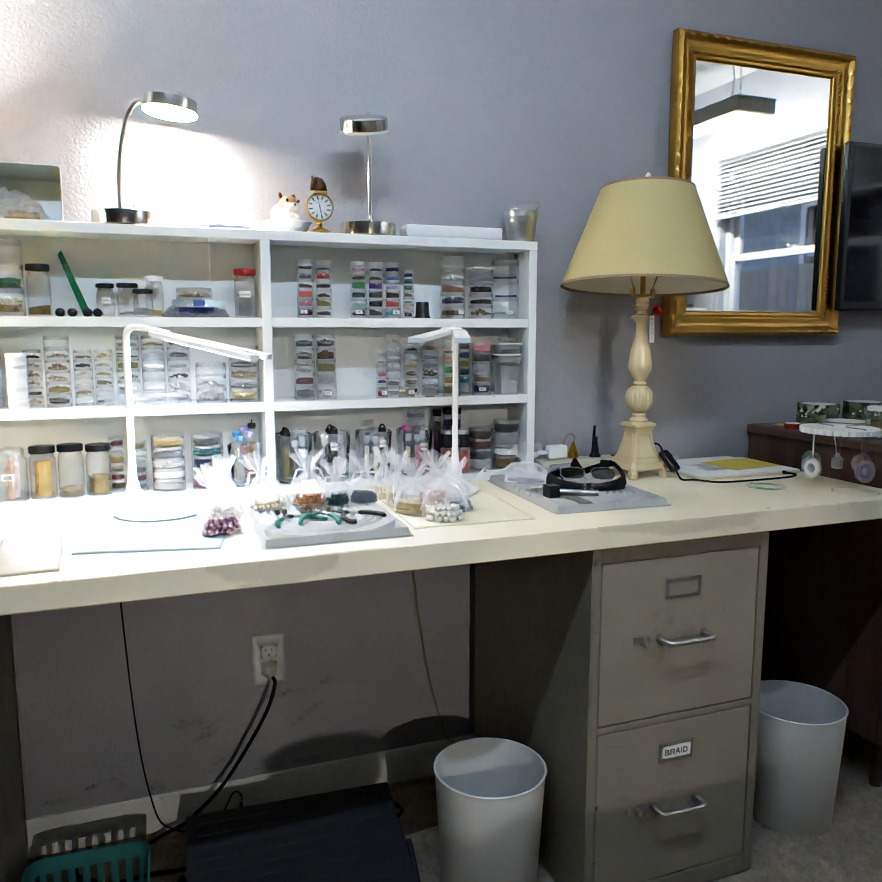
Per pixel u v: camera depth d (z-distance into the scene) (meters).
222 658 1.715
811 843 1.671
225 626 1.709
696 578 1.444
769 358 2.133
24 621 1.567
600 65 1.851
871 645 1.796
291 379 1.673
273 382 1.557
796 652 2.007
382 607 1.831
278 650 1.751
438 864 1.605
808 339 2.171
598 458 1.872
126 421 1.414
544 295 1.875
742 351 2.098
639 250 1.599
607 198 1.686
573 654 1.440
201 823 1.514
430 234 1.650
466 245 1.660
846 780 1.905
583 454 1.967
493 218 1.806
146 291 1.461
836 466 1.631
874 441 1.783
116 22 1.493
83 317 1.425
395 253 1.717
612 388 1.973
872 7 2.106
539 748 1.586
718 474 1.770
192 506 1.437
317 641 1.786
